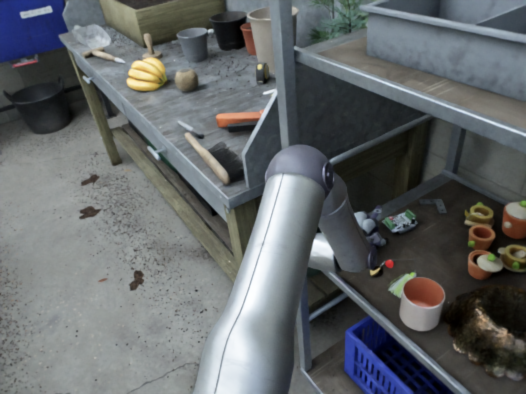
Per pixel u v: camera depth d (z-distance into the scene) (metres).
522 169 1.162
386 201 1.718
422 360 0.806
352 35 0.810
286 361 0.449
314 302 1.510
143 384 1.581
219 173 1.041
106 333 1.782
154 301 1.895
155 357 1.668
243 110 1.383
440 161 1.395
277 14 0.696
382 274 0.983
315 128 1.055
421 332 0.853
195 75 1.526
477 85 0.579
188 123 1.347
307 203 0.550
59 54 3.609
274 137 0.996
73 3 2.357
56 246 2.262
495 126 0.483
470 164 1.300
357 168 1.288
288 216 0.532
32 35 2.968
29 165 2.993
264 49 1.571
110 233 2.305
